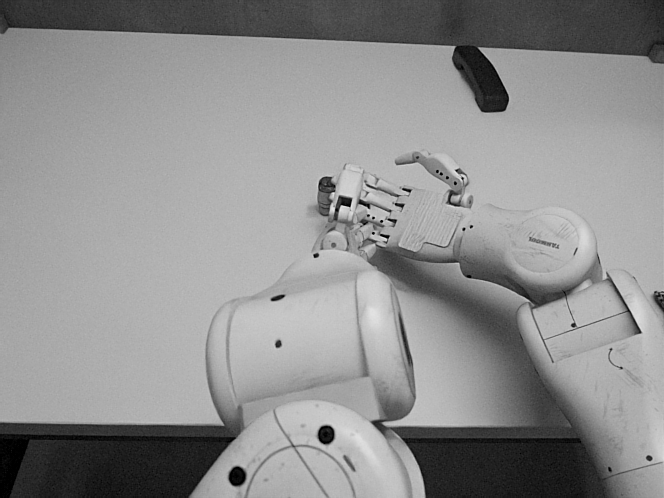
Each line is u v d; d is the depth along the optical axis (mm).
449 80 900
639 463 333
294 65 905
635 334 374
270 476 201
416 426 486
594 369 370
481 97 829
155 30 954
